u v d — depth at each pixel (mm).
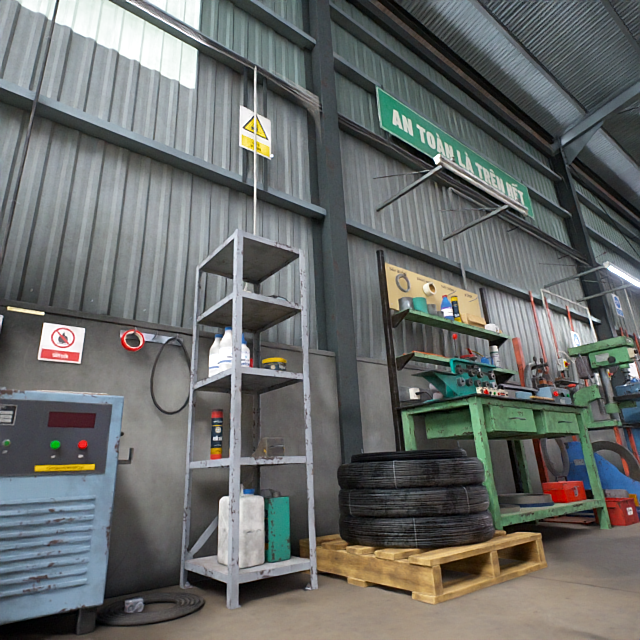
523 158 6274
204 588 1816
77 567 1356
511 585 1658
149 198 2480
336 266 2925
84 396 1507
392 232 3829
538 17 5299
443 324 3296
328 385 2732
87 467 1447
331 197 3103
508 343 4516
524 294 4854
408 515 1767
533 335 4870
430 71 5256
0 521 1278
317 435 2570
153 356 2118
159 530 1911
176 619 1433
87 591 1354
